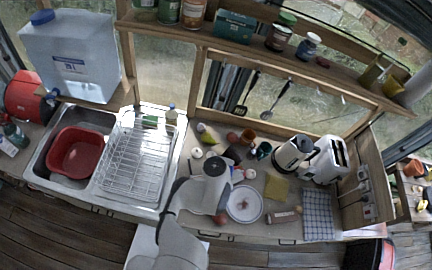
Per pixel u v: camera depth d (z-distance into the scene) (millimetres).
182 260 339
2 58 948
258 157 1096
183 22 587
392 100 674
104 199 834
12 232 1195
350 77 667
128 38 749
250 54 598
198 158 1048
